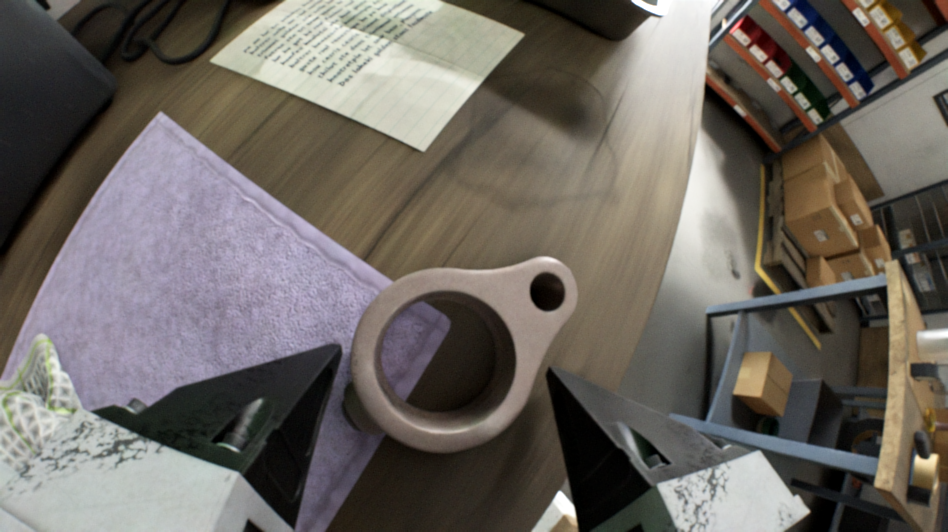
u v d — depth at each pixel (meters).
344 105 0.128
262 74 0.126
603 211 0.138
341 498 0.089
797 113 1.196
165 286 0.093
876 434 0.627
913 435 0.276
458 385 0.110
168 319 0.091
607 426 0.069
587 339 0.122
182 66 0.120
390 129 0.129
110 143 0.101
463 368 0.111
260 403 0.054
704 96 1.673
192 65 0.121
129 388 0.079
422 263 0.118
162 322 0.090
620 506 0.052
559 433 0.090
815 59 0.888
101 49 0.111
